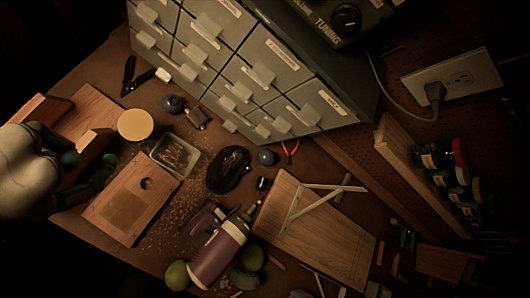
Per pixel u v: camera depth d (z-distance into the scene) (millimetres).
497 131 397
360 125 612
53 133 219
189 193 571
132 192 491
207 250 361
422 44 352
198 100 642
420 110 464
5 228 924
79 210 447
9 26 452
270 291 613
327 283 715
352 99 331
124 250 471
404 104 475
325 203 765
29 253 950
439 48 342
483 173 506
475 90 323
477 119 403
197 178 590
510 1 241
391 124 508
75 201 237
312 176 787
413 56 378
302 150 792
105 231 448
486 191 550
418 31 339
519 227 561
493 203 490
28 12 685
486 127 405
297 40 300
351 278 748
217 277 348
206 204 553
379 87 381
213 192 569
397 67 412
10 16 438
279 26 289
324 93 347
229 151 622
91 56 526
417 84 373
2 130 170
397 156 469
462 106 400
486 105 370
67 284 996
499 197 540
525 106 296
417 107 462
